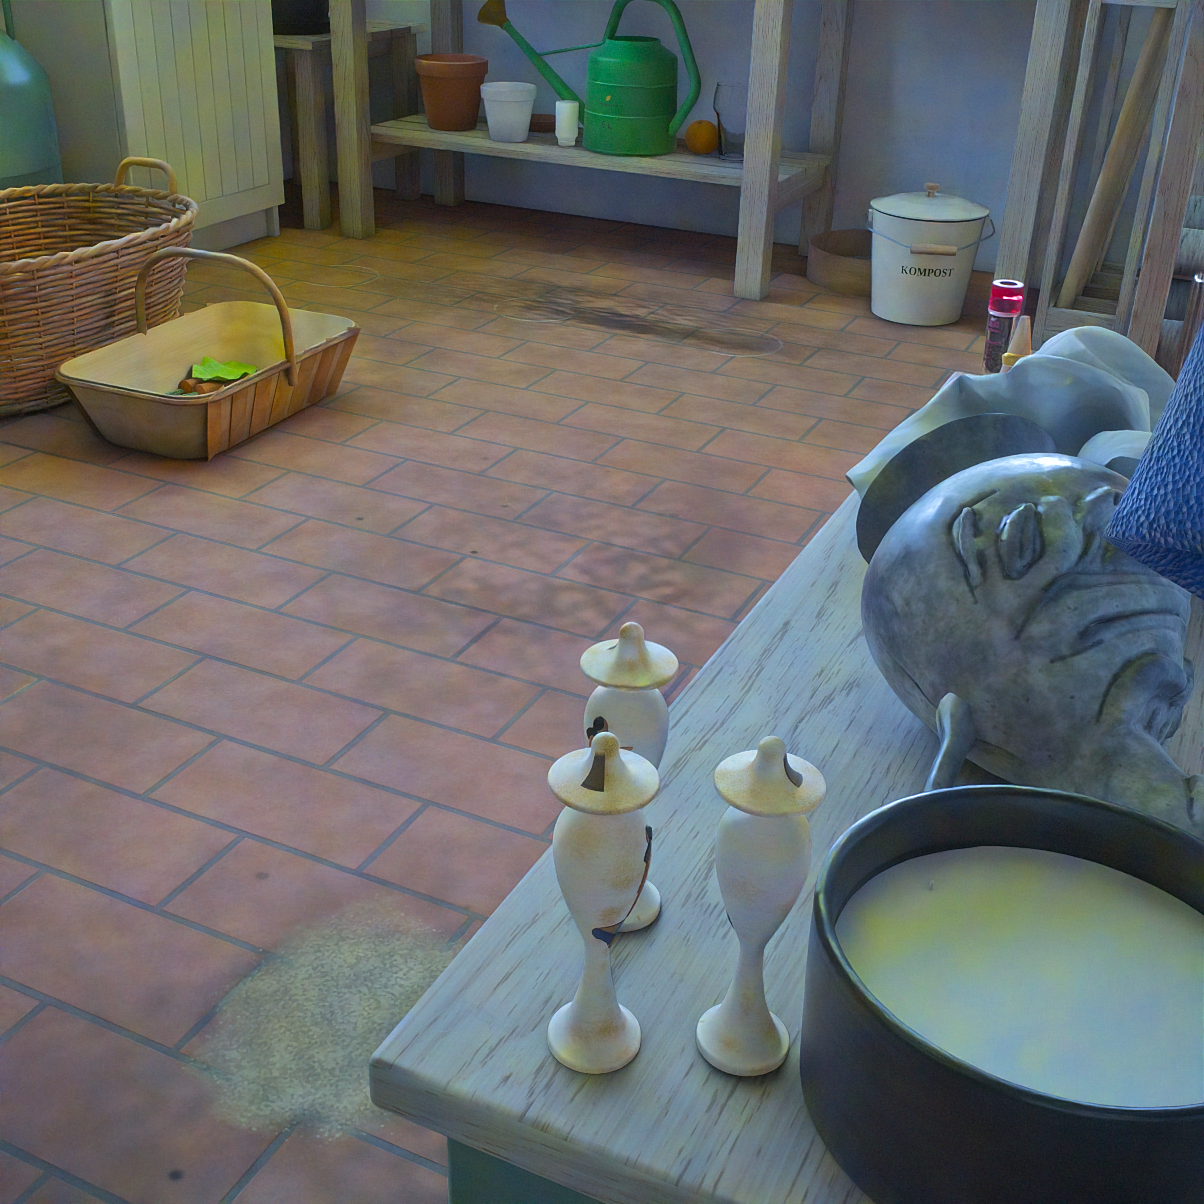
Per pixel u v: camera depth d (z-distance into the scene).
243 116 2.940
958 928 0.418
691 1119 0.406
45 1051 1.023
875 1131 0.371
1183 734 0.594
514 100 2.985
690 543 1.809
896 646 0.545
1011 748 0.514
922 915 0.423
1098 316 2.500
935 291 2.654
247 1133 0.963
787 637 0.659
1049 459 0.543
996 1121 0.342
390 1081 0.421
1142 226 2.411
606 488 1.958
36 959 1.106
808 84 3.070
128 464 1.985
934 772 0.505
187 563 1.718
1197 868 0.424
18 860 1.212
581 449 2.083
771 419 2.218
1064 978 0.400
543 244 3.163
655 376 2.384
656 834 0.523
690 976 0.458
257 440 2.078
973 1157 0.349
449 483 1.958
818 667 0.635
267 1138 0.960
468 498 1.914
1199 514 0.349
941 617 0.524
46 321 2.064
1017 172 2.504
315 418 2.164
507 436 2.121
